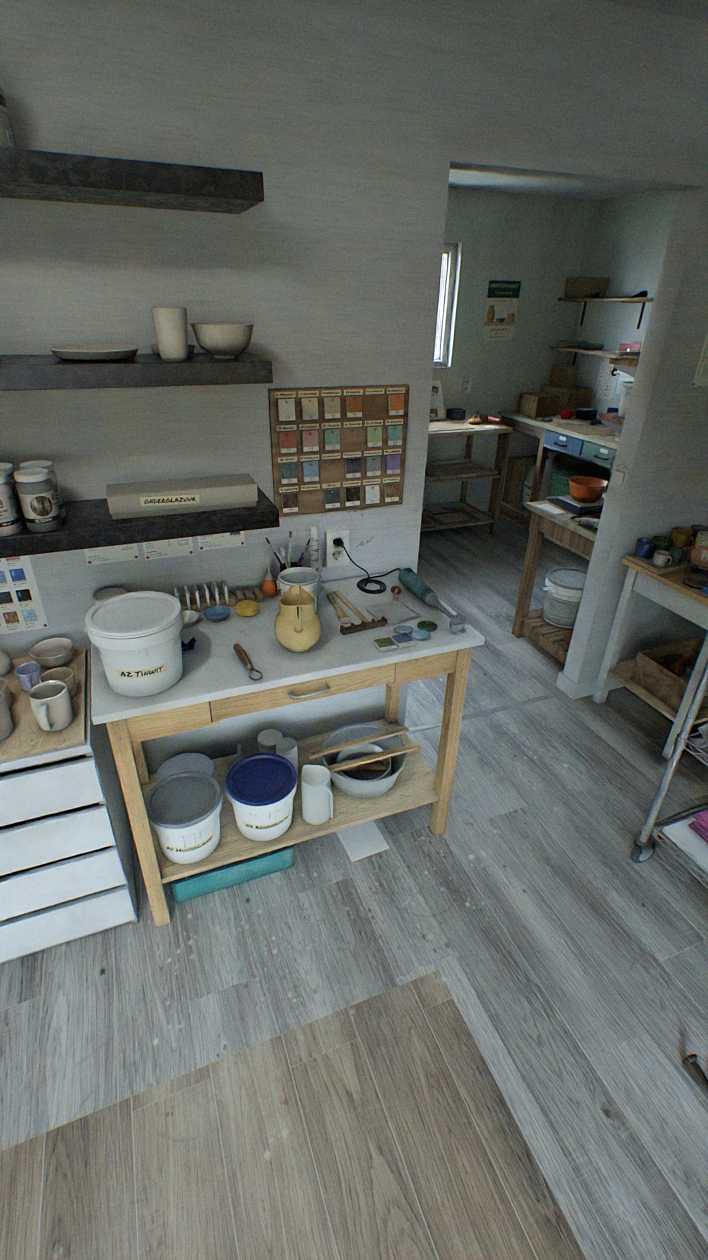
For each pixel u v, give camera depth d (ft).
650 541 8.159
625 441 7.708
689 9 5.200
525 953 5.788
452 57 4.848
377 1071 4.885
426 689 9.676
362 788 6.511
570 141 5.494
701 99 5.762
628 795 7.667
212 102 4.423
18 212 4.312
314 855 6.757
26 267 4.473
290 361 5.489
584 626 9.015
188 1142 4.463
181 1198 4.191
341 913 6.128
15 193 4.040
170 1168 4.331
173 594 6.151
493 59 4.961
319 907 6.184
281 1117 4.604
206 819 5.626
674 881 6.540
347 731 7.218
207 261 4.879
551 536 9.811
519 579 13.580
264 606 6.127
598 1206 4.196
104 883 5.502
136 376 4.334
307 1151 4.426
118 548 5.714
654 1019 5.282
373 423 6.028
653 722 9.013
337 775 6.469
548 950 5.819
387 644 5.441
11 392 4.807
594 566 8.605
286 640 5.194
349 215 5.105
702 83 5.694
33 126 4.133
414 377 6.007
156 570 5.961
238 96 4.462
